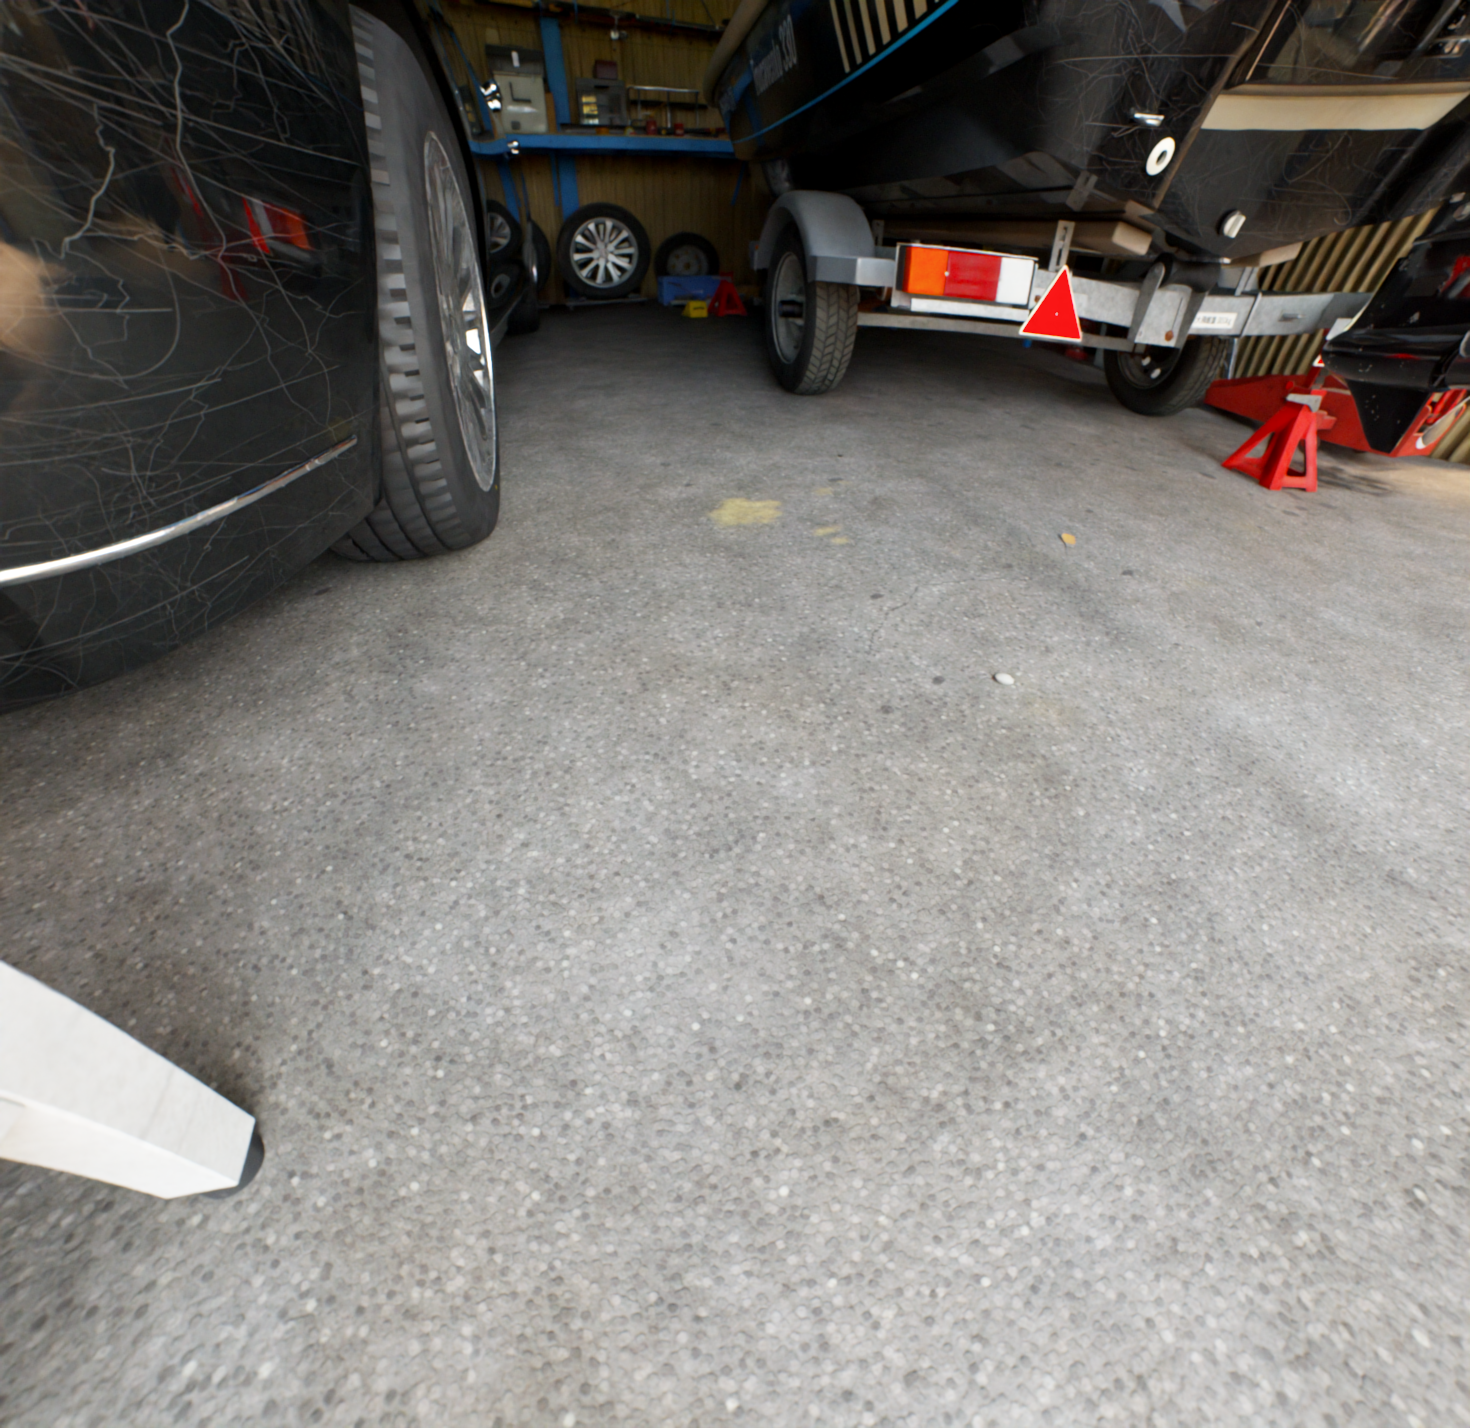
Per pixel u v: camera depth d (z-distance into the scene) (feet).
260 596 1.800
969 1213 1.239
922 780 2.236
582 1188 1.275
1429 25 3.112
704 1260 1.176
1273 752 2.399
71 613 1.337
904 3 3.407
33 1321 1.050
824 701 2.546
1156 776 2.274
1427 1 3.041
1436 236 2.907
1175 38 2.801
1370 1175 1.250
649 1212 1.245
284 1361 1.005
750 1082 1.475
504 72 11.197
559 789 2.170
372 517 2.653
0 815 1.985
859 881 1.919
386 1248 1.145
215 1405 0.969
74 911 1.700
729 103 7.223
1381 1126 1.325
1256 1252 1.146
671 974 1.685
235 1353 1.012
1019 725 2.471
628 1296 1.117
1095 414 7.062
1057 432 6.095
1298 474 5.580
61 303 1.121
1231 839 2.040
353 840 1.974
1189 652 2.952
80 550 1.291
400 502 2.622
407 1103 1.382
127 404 1.247
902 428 5.661
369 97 1.917
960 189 4.320
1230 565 3.843
